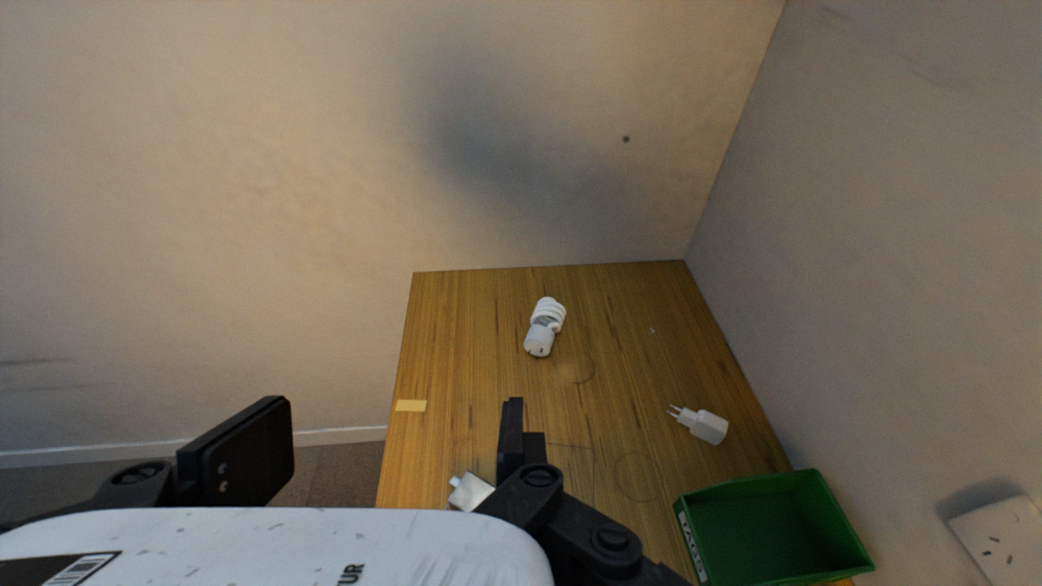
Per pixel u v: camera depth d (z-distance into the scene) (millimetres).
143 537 66
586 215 758
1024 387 309
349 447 1322
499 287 794
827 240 486
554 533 88
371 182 672
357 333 949
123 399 1064
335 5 496
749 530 504
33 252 715
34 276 753
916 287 385
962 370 350
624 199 739
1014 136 308
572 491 536
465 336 710
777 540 497
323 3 493
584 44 550
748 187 632
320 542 65
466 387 641
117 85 538
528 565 63
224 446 111
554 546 88
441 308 754
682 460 566
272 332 922
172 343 920
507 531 71
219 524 70
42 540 66
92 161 608
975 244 336
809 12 496
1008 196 313
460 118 608
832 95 469
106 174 624
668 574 79
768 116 579
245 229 717
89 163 610
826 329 494
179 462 104
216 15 493
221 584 56
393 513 75
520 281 807
